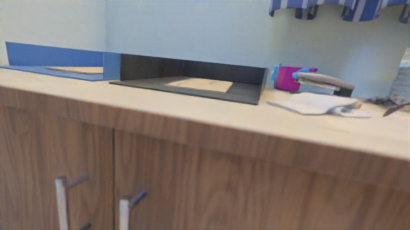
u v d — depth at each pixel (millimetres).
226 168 234
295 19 644
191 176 250
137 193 283
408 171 162
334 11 611
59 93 257
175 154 249
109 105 230
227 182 238
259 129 193
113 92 298
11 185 365
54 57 565
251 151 195
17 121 318
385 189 192
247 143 194
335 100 306
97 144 282
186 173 251
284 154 187
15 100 272
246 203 238
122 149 271
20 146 331
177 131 213
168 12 753
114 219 314
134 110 221
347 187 201
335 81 490
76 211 332
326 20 622
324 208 213
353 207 204
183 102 277
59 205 269
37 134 312
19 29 567
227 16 699
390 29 586
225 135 199
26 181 350
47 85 301
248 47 705
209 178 244
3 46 543
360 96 647
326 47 639
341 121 260
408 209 191
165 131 217
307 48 655
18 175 352
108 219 314
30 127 313
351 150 170
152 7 766
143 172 271
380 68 614
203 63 648
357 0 558
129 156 271
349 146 173
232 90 429
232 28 704
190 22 740
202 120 206
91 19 771
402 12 518
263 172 222
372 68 620
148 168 266
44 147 315
